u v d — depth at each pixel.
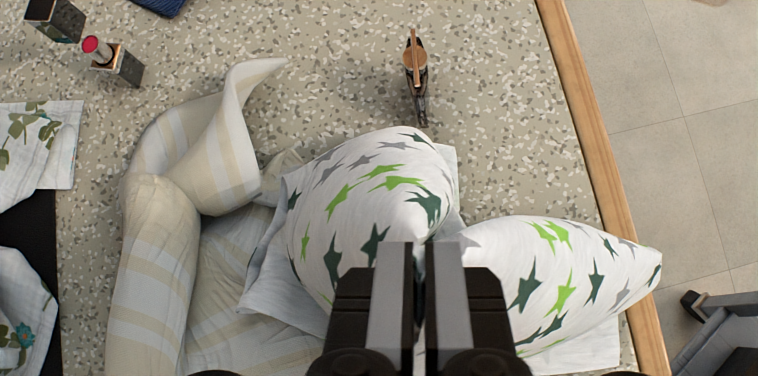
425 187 0.181
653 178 1.211
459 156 0.346
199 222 0.314
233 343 0.291
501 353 0.090
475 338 0.102
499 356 0.089
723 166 1.197
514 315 0.183
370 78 0.360
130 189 0.301
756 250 1.159
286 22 0.373
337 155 0.276
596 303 0.245
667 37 1.260
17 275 0.349
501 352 0.090
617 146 1.232
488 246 0.154
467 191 0.342
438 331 0.097
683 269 1.172
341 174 0.237
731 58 1.234
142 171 0.339
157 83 0.377
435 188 0.187
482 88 0.351
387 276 0.113
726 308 0.960
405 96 0.356
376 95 0.358
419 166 0.215
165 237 0.288
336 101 0.360
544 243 0.191
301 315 0.285
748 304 0.871
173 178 0.312
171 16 0.378
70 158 0.369
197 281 0.306
